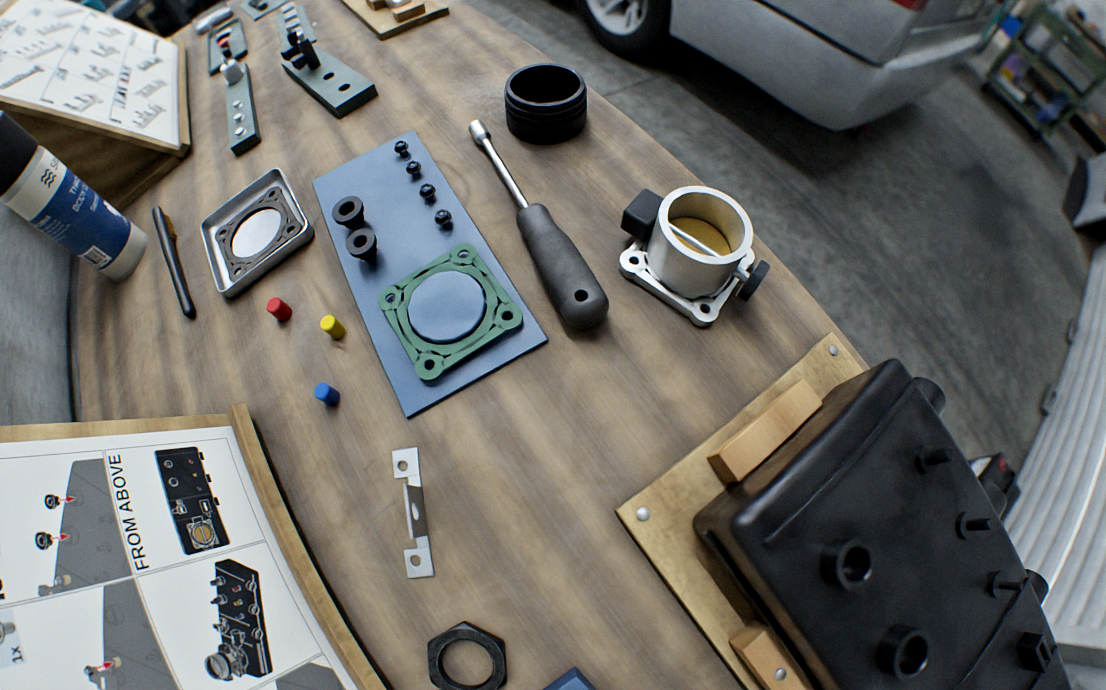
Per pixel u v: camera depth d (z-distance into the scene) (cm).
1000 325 124.0
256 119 39.1
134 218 35.7
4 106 17.2
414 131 36.3
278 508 23.8
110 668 10.8
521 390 28.0
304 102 39.8
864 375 21.6
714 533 19.9
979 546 15.9
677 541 23.5
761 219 138.5
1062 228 145.5
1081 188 160.6
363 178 34.3
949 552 16.0
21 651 7.7
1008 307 126.8
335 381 28.5
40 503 12.2
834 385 26.5
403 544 24.8
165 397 28.2
